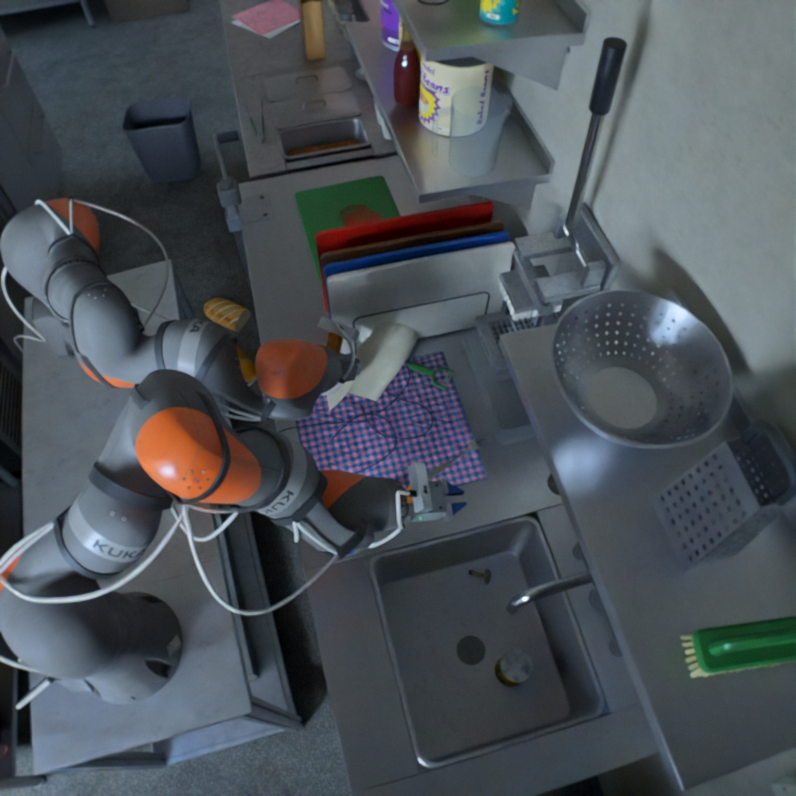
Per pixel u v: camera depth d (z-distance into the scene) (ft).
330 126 7.184
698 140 2.722
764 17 2.181
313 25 7.524
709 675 2.306
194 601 4.470
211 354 3.870
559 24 3.415
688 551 2.464
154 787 6.185
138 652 3.822
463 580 5.238
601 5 3.179
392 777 3.795
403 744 3.898
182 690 4.146
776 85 2.208
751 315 2.657
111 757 4.793
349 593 4.414
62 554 2.962
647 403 2.942
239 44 8.158
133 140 10.075
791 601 2.448
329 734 6.497
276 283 5.886
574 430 2.868
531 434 5.071
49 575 3.103
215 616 4.417
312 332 5.590
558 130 4.039
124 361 4.011
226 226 10.402
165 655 4.101
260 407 4.029
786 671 2.306
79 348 3.903
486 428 5.099
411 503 3.988
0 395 7.196
